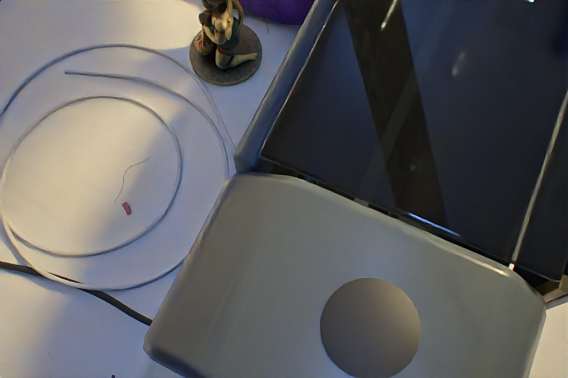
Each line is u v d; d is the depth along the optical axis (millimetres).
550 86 300
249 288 262
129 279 416
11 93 466
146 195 438
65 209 435
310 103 299
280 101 318
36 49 484
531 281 336
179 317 274
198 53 476
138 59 480
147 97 467
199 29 489
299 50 328
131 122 460
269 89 321
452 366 249
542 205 278
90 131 457
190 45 478
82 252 420
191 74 470
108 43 481
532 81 301
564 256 269
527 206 278
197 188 440
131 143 453
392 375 248
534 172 284
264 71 474
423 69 305
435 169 285
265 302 260
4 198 439
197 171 444
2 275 418
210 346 255
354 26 315
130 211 433
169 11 496
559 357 394
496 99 298
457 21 315
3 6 500
